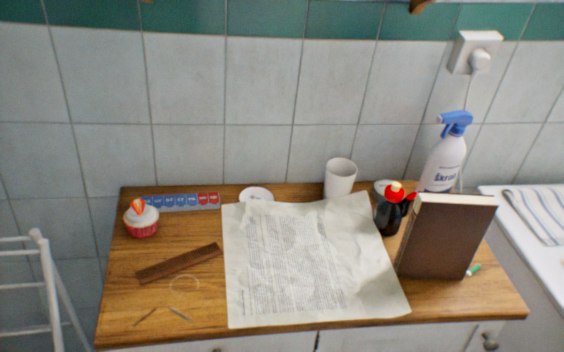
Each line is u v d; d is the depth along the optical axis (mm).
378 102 1133
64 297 1098
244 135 1134
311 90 1086
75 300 1399
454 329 1085
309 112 1121
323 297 982
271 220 1126
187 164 1162
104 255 1308
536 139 1278
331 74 1069
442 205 917
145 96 1037
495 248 1237
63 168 1121
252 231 1098
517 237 1170
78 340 1510
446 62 1095
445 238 972
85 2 909
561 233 1184
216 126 1108
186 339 905
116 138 1091
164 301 941
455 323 1063
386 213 1097
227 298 958
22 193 1147
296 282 1003
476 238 975
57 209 1190
